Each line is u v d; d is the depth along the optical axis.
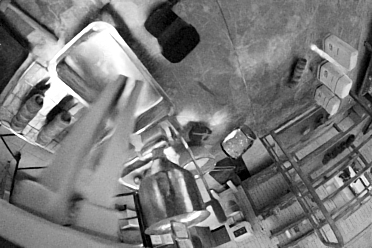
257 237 3.355
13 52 0.301
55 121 0.425
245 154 3.031
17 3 0.239
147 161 0.772
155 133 0.595
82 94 0.401
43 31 0.300
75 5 0.304
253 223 3.544
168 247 3.957
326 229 2.831
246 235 2.916
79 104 0.481
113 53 0.414
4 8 0.222
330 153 0.969
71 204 2.059
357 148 0.787
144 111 0.573
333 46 0.551
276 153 1.267
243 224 3.014
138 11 0.366
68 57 0.375
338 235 0.624
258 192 3.847
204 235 5.856
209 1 0.397
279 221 3.341
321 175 0.821
